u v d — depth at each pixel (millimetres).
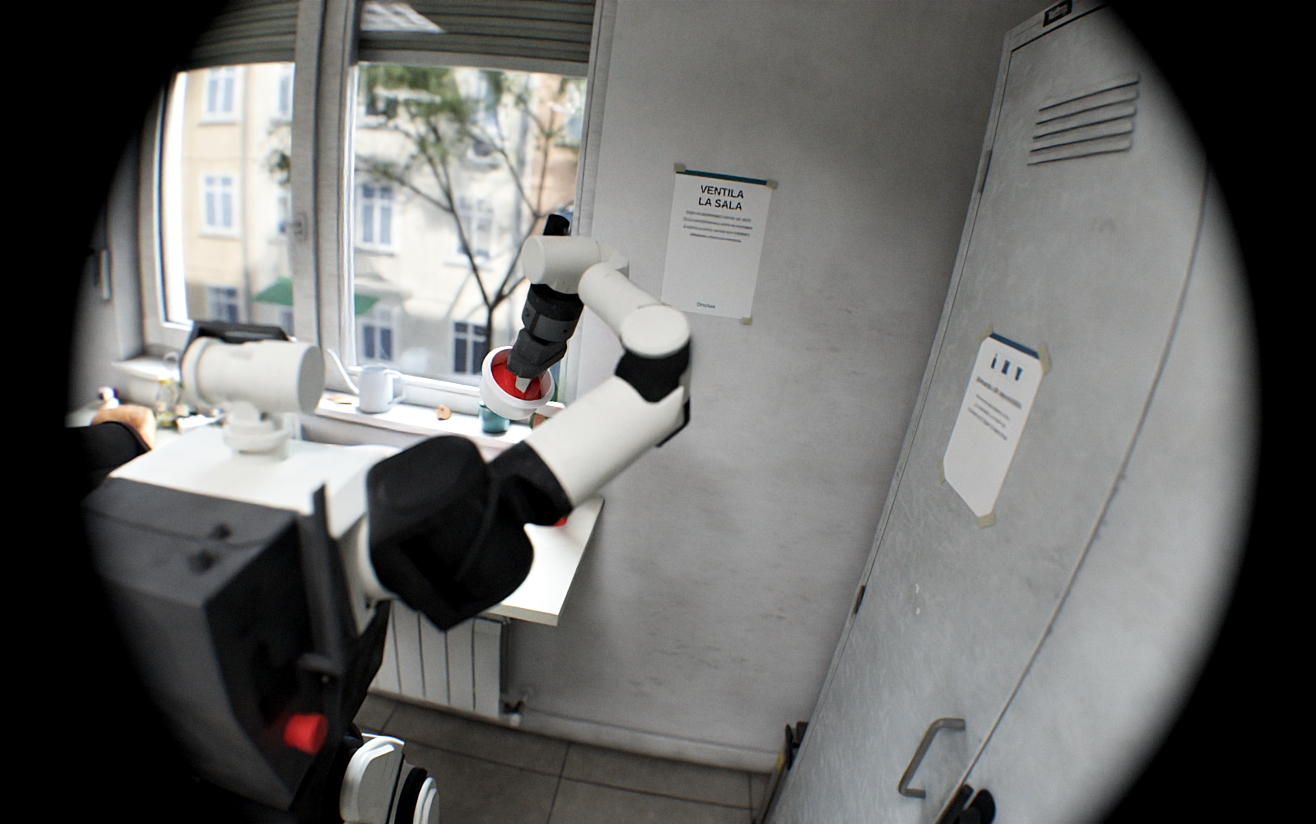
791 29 1011
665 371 542
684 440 1309
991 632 557
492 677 1449
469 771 1489
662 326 570
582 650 1545
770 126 1075
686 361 550
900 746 699
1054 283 542
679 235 1157
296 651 407
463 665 1445
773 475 1319
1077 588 440
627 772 1577
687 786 1559
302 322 1382
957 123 1037
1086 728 387
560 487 490
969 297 734
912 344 1190
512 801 1426
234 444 443
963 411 707
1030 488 537
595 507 1326
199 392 427
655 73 1060
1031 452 546
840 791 862
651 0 1015
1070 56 526
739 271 1170
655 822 1434
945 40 988
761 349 1223
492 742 1598
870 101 1041
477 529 438
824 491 1321
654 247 1172
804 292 1175
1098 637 402
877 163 1078
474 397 1429
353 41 1179
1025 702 474
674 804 1496
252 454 455
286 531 385
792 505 1340
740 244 1152
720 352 1233
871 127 1057
